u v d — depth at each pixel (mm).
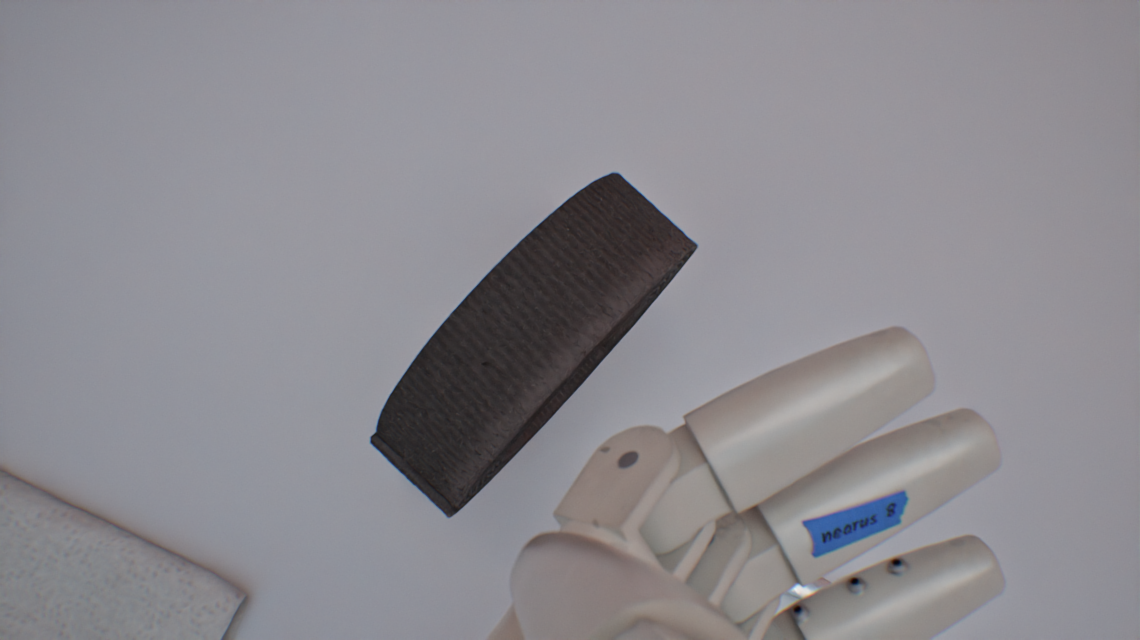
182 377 254
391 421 189
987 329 274
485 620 247
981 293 276
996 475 265
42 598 234
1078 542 263
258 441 252
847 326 271
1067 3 299
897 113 286
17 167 263
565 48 283
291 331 259
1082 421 270
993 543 261
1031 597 258
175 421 252
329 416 255
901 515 115
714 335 267
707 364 266
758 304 270
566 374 172
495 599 248
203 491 248
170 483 248
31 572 234
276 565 246
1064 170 286
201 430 252
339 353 259
